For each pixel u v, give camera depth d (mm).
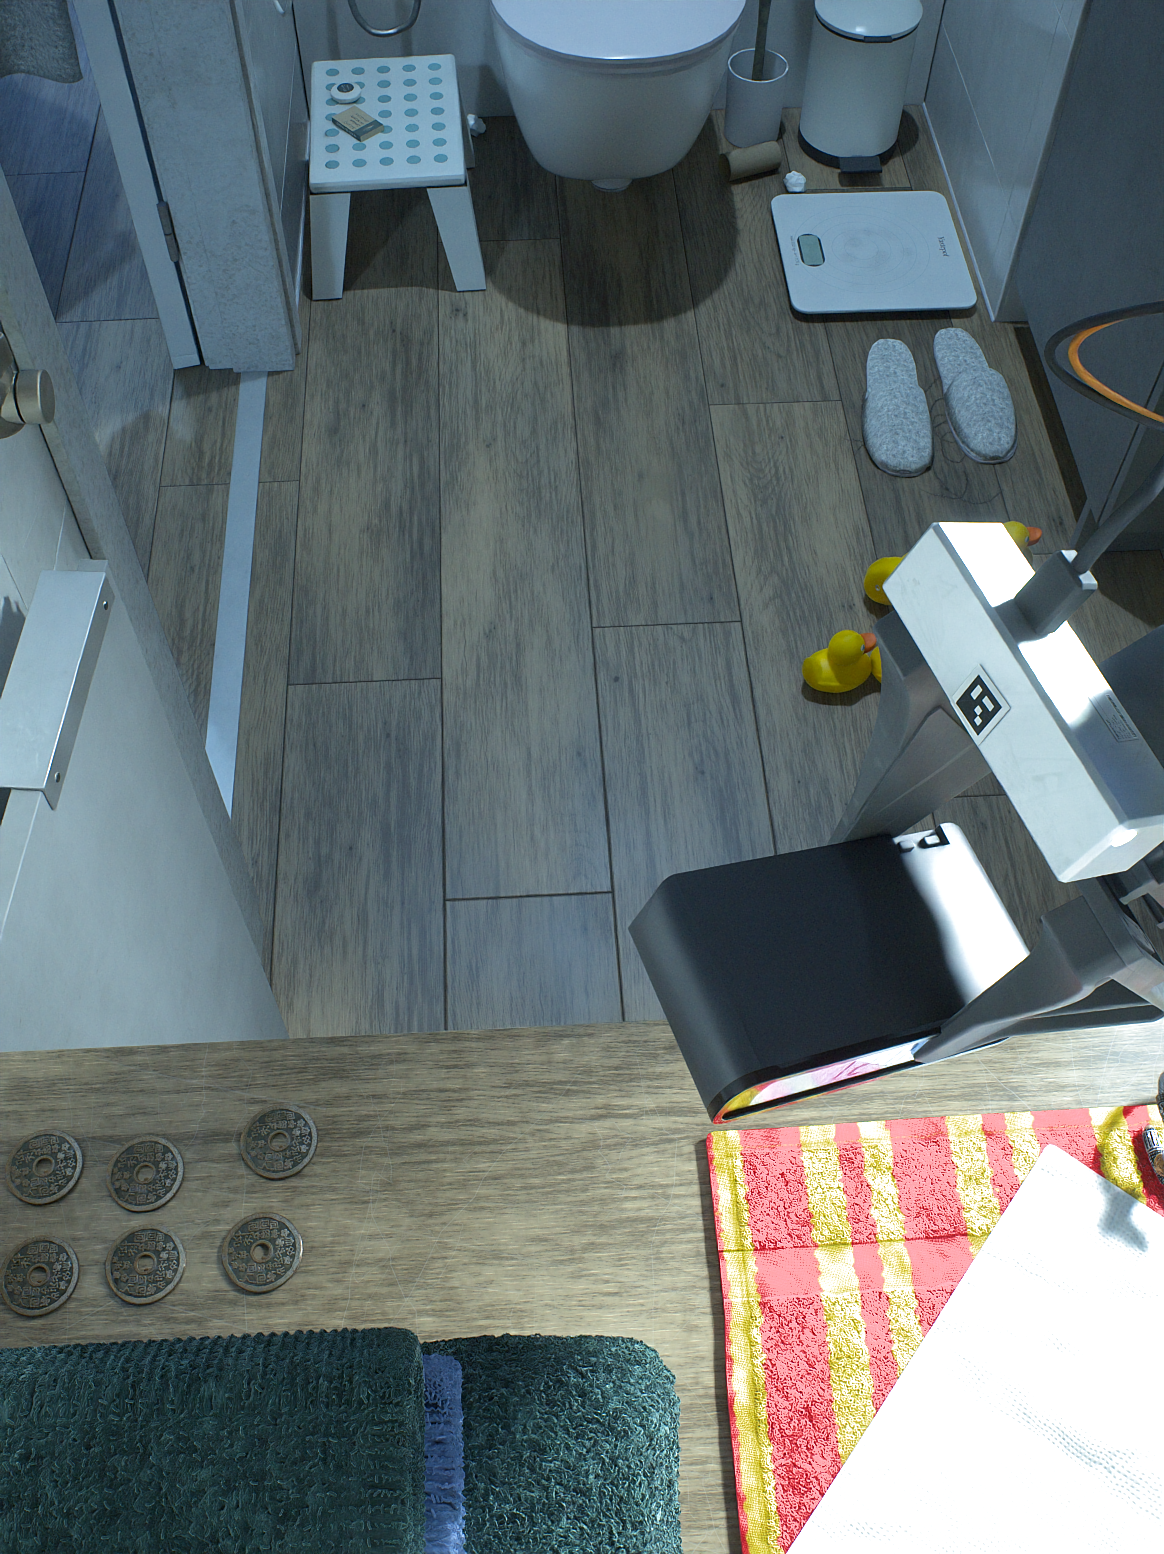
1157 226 1752
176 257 2095
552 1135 688
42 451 1041
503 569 2060
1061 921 385
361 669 1966
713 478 2155
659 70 2004
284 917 1768
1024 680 349
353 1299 648
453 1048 711
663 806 1854
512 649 1985
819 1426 616
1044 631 356
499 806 1853
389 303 2358
